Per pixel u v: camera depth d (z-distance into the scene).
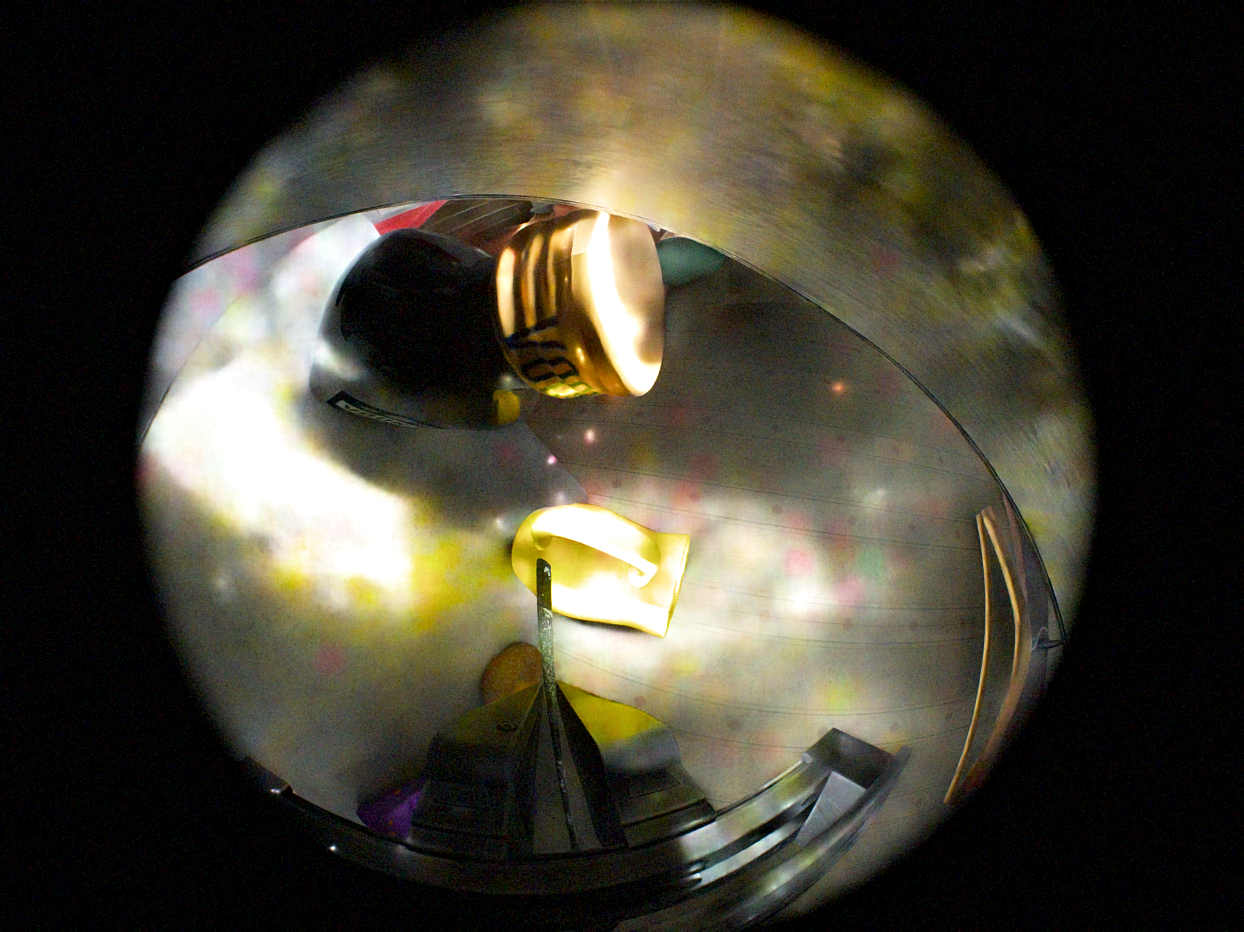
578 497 0.305
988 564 0.093
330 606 0.065
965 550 0.136
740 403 0.362
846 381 0.324
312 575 0.059
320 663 0.051
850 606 0.188
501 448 0.180
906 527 0.196
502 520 0.189
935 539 0.168
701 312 0.520
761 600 0.229
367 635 0.082
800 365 0.367
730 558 0.262
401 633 0.103
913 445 0.234
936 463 0.206
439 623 0.131
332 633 0.063
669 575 0.153
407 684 0.098
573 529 0.118
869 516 0.224
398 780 0.058
